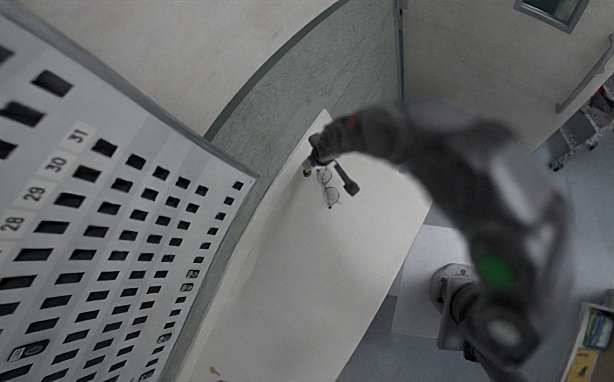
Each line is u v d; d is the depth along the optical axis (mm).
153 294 195
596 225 1266
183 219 264
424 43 925
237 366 329
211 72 282
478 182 93
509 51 729
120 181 160
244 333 388
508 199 88
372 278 494
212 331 372
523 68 754
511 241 82
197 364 305
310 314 441
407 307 506
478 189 94
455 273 510
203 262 321
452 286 384
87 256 104
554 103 792
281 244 532
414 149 131
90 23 84
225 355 340
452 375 877
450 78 1035
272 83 438
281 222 563
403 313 498
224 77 313
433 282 502
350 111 858
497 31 687
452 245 587
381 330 1061
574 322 937
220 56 286
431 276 547
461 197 101
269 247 526
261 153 487
